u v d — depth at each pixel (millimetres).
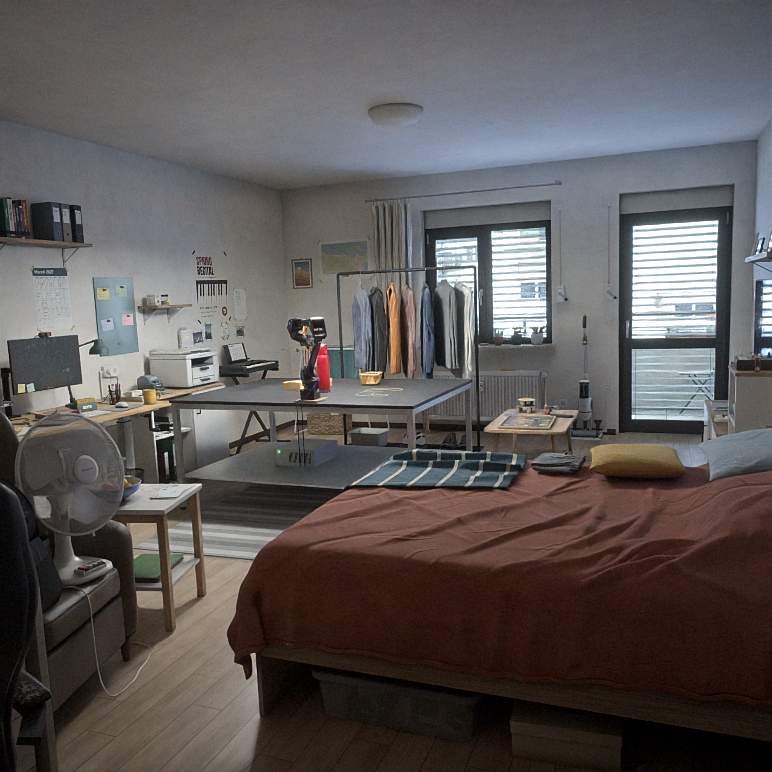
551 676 2000
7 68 3558
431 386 4995
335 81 3977
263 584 2325
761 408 3793
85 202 5160
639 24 3301
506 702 2461
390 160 6346
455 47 3507
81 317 5136
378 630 2183
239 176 6849
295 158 6087
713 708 1882
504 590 2049
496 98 4458
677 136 5821
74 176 5062
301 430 7742
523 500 2689
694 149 6273
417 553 2209
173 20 3038
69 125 4704
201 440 5689
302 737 2310
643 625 1907
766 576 1864
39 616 1823
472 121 5028
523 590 2031
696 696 1845
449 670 2102
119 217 5482
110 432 5324
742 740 2208
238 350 6795
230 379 6911
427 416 7176
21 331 4658
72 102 4184
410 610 2138
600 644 1946
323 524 2523
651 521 2404
